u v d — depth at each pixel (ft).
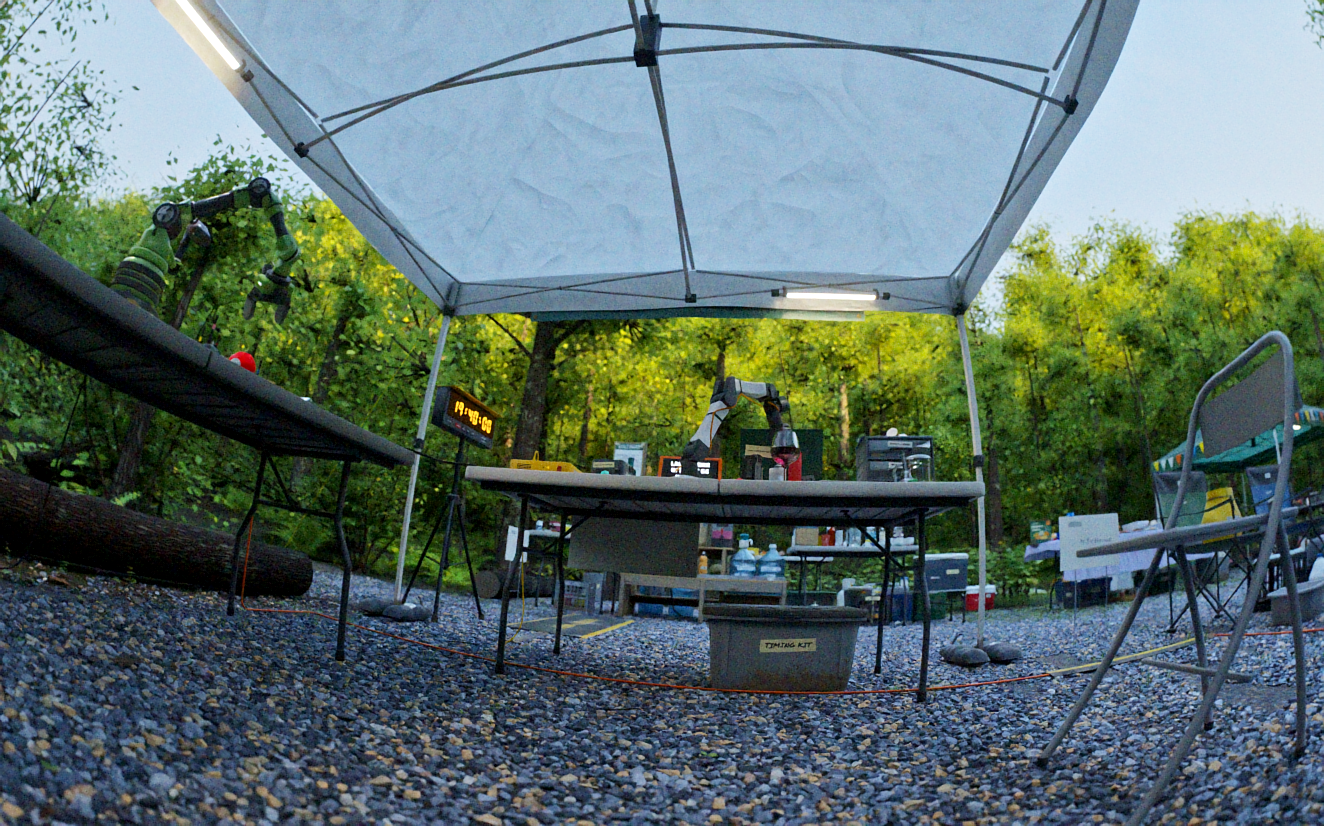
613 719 4.077
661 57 6.976
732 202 8.448
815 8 5.452
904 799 2.251
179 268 3.660
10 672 0.956
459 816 1.904
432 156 7.477
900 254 8.646
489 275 10.322
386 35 5.256
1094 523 7.244
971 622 13.020
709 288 9.519
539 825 1.981
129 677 1.892
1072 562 7.131
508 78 6.826
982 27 4.250
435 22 5.420
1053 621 10.601
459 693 4.184
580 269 9.960
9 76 2.534
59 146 6.748
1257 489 5.811
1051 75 4.232
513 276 10.277
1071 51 3.750
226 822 1.117
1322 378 16.186
